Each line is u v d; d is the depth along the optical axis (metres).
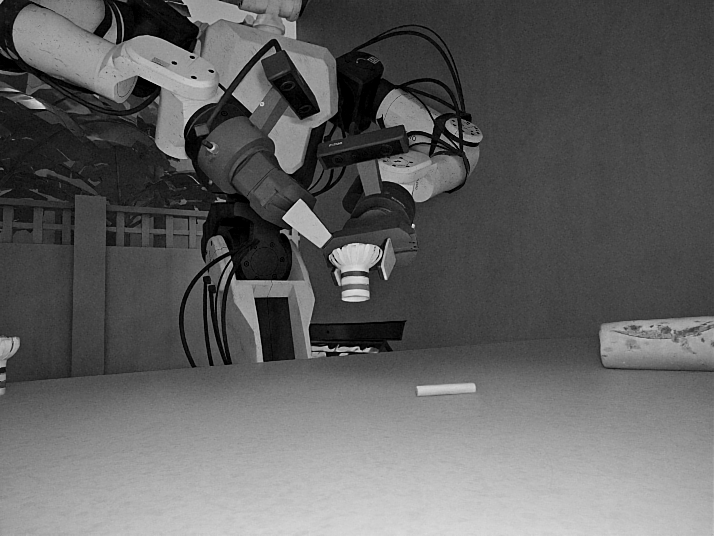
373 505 0.205
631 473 0.234
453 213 2.080
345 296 0.555
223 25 0.863
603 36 1.481
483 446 0.285
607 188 1.461
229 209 0.945
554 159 1.630
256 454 0.282
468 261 1.993
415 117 1.007
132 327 4.203
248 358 0.872
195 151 0.589
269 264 0.964
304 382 0.555
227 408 0.418
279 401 0.444
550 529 0.178
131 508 0.209
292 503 0.209
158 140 0.647
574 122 1.565
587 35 1.529
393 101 1.024
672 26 1.304
